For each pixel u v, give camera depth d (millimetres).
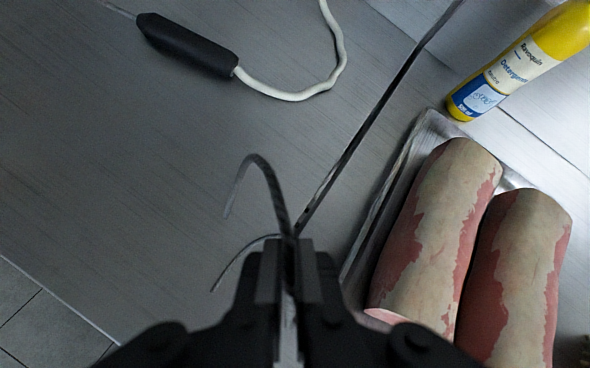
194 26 385
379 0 506
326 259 101
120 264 260
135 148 302
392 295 269
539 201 361
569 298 406
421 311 259
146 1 377
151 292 259
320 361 58
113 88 319
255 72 387
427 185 332
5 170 260
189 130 328
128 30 353
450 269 281
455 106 461
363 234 323
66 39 324
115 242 265
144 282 261
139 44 350
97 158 288
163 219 285
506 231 346
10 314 899
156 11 376
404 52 502
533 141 519
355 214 353
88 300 244
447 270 280
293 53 421
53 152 278
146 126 315
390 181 362
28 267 240
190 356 65
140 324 248
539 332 285
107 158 290
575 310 401
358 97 428
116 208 276
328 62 436
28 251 244
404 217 332
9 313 899
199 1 404
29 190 260
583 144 494
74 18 337
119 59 335
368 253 337
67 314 940
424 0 469
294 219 326
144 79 335
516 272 311
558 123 491
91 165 283
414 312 257
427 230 298
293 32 438
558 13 329
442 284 273
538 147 517
